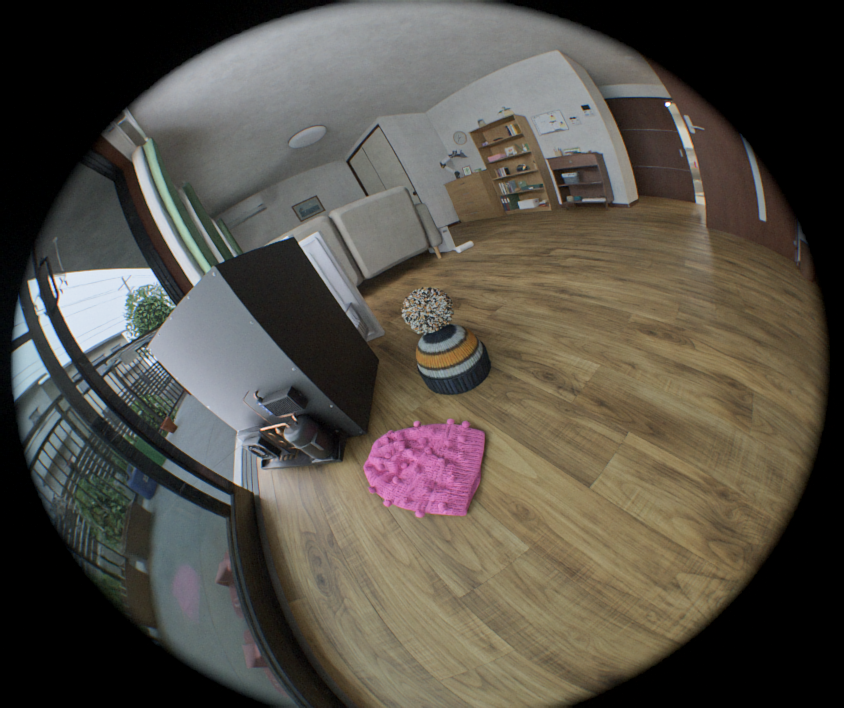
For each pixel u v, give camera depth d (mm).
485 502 382
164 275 794
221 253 1619
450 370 588
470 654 137
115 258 1149
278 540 427
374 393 772
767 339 193
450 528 363
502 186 2624
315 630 207
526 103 1322
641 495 253
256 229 3316
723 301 386
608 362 499
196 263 924
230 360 444
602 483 311
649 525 204
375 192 3838
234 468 725
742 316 302
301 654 133
